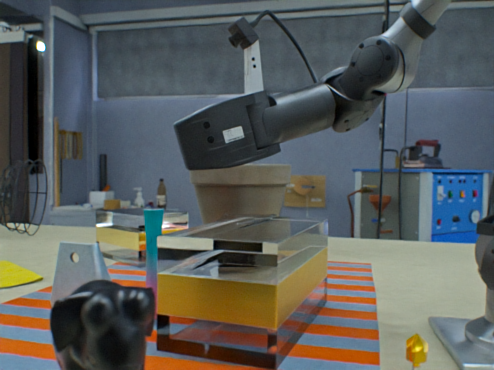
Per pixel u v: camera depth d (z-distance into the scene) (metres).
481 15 2.634
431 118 2.764
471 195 2.260
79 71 3.205
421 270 0.940
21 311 0.632
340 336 0.552
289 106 0.601
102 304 0.283
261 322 0.452
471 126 2.713
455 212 2.198
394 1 2.680
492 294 0.510
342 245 1.244
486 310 0.522
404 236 2.194
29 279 0.802
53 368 0.452
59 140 3.007
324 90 0.621
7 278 0.796
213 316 0.470
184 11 2.981
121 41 3.159
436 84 2.700
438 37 2.695
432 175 2.099
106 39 3.188
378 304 0.698
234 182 1.007
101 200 3.060
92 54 3.276
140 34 3.130
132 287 0.328
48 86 2.910
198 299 0.475
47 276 0.854
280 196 1.082
